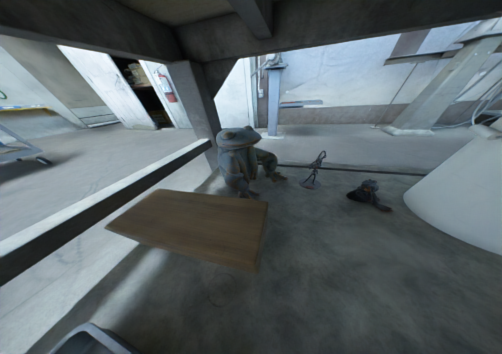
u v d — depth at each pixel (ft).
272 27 1.101
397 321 0.655
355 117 5.935
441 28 3.798
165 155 4.366
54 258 1.619
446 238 0.976
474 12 0.861
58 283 1.384
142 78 6.791
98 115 11.329
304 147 4.110
